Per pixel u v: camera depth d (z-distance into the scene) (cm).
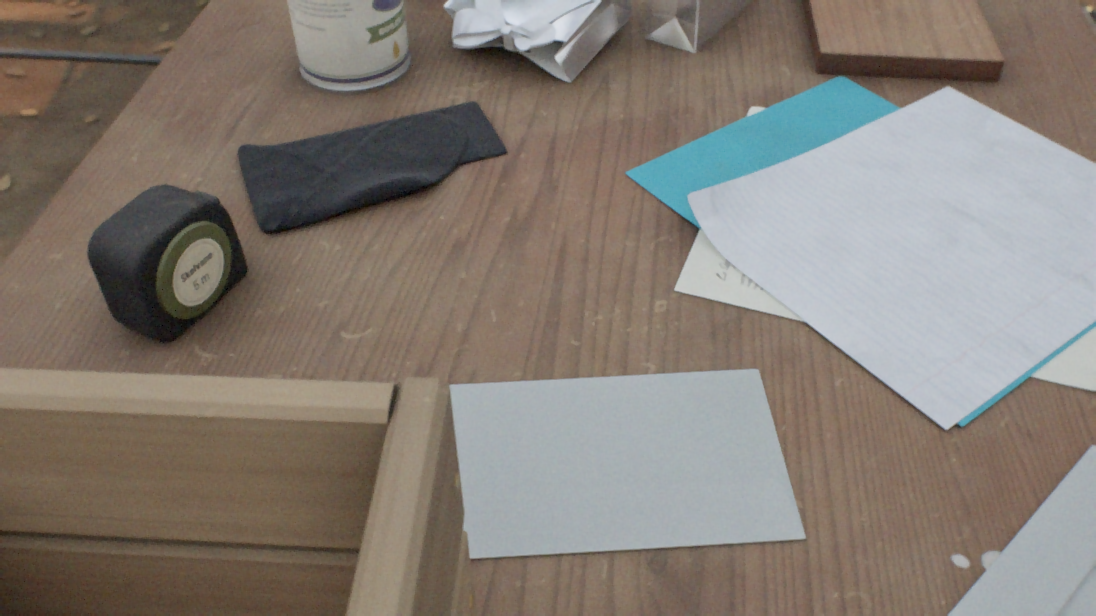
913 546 47.1
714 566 46.4
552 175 68.6
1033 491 49.3
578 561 46.7
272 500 32.7
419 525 26.9
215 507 33.2
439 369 55.6
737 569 46.3
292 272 61.6
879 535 47.6
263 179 67.7
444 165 68.9
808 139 71.3
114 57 209.8
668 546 47.1
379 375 55.3
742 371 55.2
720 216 63.7
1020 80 77.4
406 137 71.3
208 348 56.9
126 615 38.6
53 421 30.5
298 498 32.6
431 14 85.6
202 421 30.1
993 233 63.5
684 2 78.9
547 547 47.1
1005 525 47.9
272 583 36.3
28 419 30.5
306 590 36.5
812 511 48.6
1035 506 48.7
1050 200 66.0
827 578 45.9
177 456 31.4
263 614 37.9
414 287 60.5
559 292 60.1
